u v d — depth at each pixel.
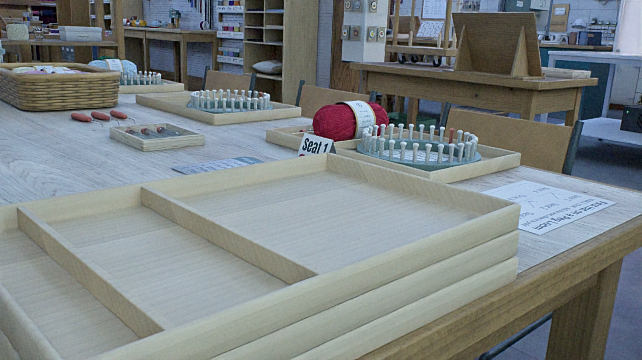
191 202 0.529
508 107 2.644
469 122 1.357
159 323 0.280
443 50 3.101
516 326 0.651
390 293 0.387
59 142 0.999
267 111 1.324
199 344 0.281
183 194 0.545
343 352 0.367
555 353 0.860
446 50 3.090
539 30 11.478
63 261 0.375
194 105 1.344
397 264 0.386
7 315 0.289
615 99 8.075
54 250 0.386
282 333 0.323
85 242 0.423
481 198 0.525
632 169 4.377
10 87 1.340
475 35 2.737
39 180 0.762
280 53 4.857
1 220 0.437
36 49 9.799
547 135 1.219
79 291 0.347
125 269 0.380
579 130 1.169
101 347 0.289
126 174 0.810
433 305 0.427
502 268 0.488
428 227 0.488
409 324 0.411
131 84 1.736
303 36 4.386
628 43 5.304
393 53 6.863
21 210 0.434
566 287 0.574
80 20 7.836
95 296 0.339
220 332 0.289
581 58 4.394
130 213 0.491
